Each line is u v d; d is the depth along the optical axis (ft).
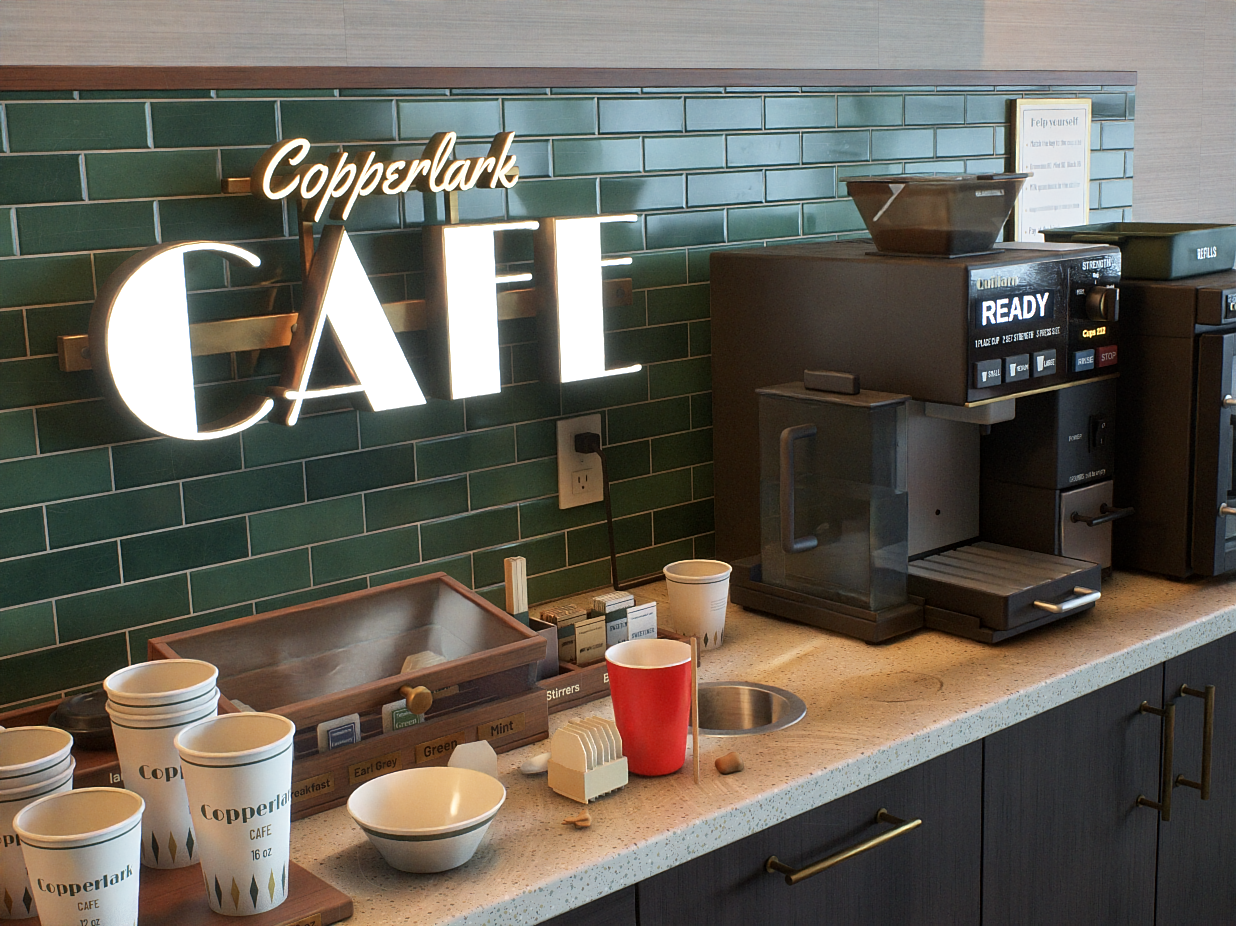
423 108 6.161
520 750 5.206
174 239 5.575
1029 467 6.614
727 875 4.954
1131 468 6.911
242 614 5.930
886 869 5.469
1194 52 9.648
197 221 5.622
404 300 6.146
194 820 4.002
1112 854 6.414
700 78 7.043
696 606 6.104
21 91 5.174
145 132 5.459
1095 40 8.980
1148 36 9.312
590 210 6.753
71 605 5.499
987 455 6.767
